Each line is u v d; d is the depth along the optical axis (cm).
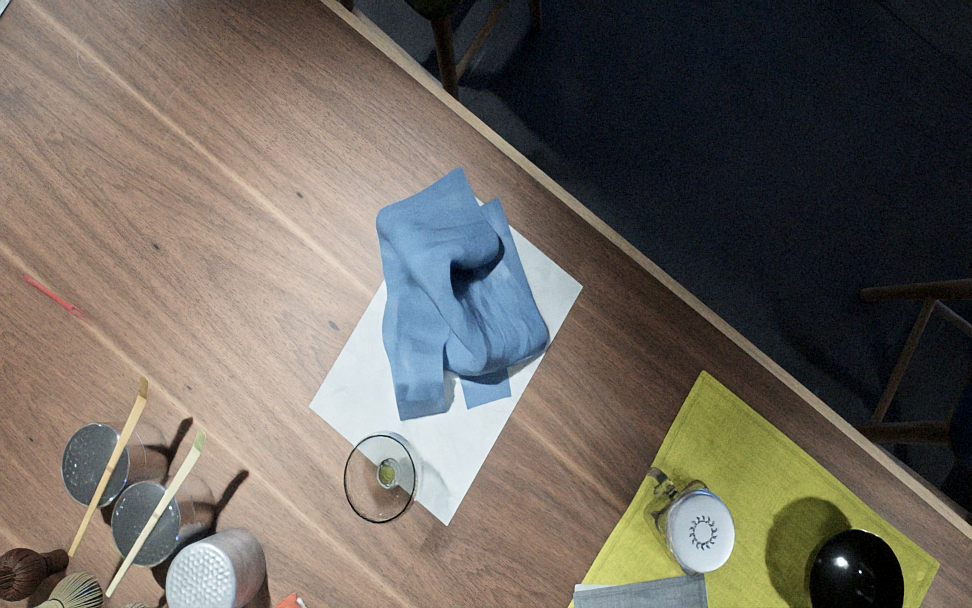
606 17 202.6
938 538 98.2
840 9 202.5
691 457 99.1
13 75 103.8
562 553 98.3
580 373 100.2
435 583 98.1
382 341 100.6
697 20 202.4
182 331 100.9
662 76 201.2
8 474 99.5
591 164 199.4
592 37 202.2
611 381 100.1
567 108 200.6
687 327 100.6
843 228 197.7
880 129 199.8
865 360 194.9
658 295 101.0
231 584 87.2
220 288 101.3
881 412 161.9
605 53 201.8
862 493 98.8
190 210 102.2
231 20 104.3
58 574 98.4
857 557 96.3
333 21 104.2
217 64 103.8
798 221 197.9
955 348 195.1
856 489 98.8
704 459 99.1
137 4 104.5
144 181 102.5
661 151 199.6
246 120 103.1
